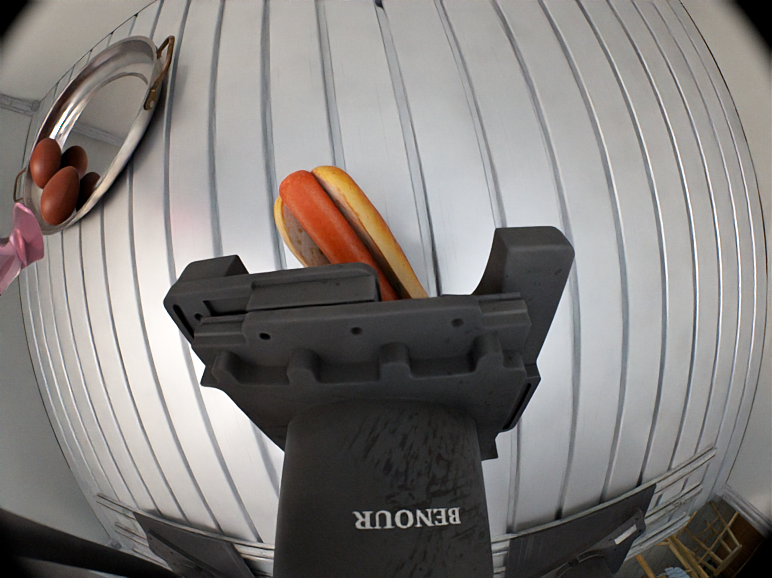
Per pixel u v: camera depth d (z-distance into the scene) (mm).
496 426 88
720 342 227
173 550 273
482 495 65
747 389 224
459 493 59
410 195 244
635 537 221
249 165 251
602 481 254
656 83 206
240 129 249
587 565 208
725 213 212
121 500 318
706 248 220
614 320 239
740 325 220
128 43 216
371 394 71
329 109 253
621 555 235
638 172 223
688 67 197
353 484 57
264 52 248
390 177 244
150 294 271
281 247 268
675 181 218
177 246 263
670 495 248
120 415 293
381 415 69
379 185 245
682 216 221
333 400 73
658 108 211
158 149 257
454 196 242
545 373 249
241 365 72
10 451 200
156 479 299
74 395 303
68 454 327
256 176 252
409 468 60
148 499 307
